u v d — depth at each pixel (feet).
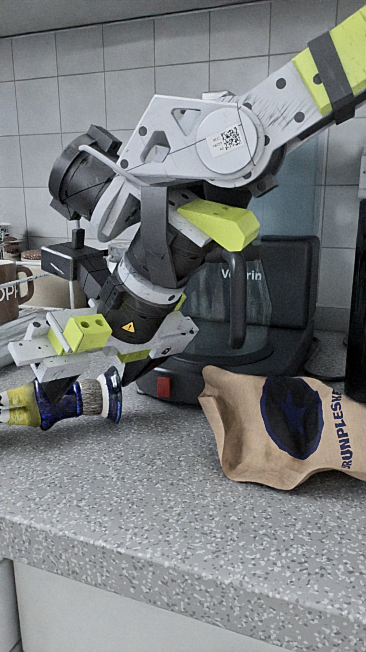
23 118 3.223
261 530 1.172
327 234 2.705
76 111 3.074
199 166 1.108
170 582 1.081
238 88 2.691
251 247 1.811
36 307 2.957
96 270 1.483
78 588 1.382
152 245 1.186
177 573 1.067
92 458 1.489
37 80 3.120
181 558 1.084
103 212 1.220
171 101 1.093
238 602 1.026
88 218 1.300
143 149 1.140
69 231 3.302
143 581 1.109
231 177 1.093
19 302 2.740
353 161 2.570
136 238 1.275
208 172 1.105
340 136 2.564
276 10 2.532
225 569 1.052
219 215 1.201
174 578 1.074
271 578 1.027
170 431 1.653
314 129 1.163
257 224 1.234
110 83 2.949
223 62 2.687
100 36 2.902
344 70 0.978
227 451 1.466
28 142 3.252
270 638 1.018
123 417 1.756
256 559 1.080
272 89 1.043
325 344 2.571
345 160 2.583
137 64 2.862
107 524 1.195
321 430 1.437
